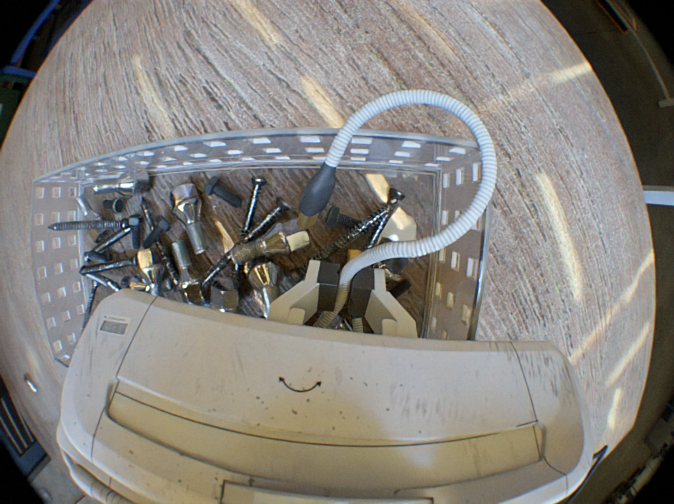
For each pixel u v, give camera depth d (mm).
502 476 52
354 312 134
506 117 179
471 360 87
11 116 710
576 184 183
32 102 178
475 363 86
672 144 718
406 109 183
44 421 293
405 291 189
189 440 58
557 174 183
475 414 71
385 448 65
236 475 51
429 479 57
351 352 87
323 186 122
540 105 175
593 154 177
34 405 287
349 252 180
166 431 58
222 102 185
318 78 181
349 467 60
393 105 103
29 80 795
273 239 170
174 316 87
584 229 189
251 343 85
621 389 216
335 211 177
